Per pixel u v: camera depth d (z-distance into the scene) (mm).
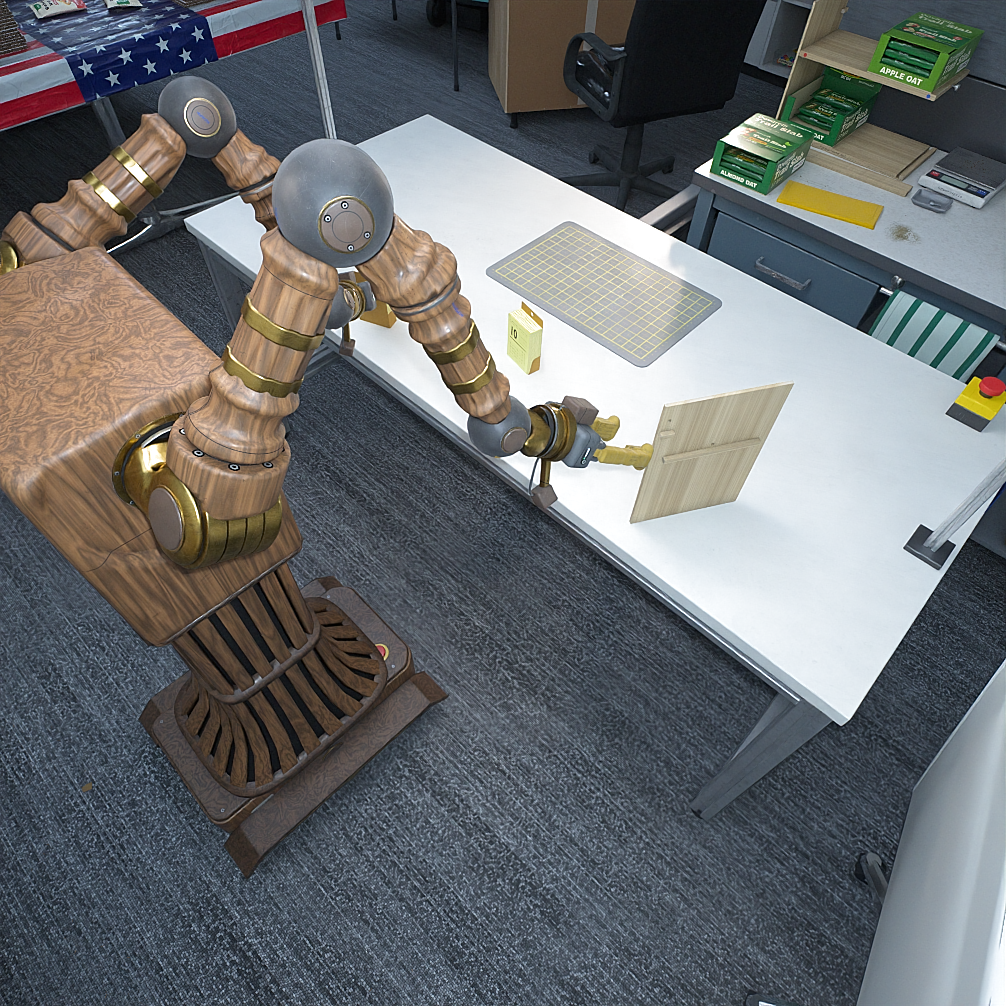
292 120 3508
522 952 1400
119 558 736
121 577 745
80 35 1857
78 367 685
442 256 585
